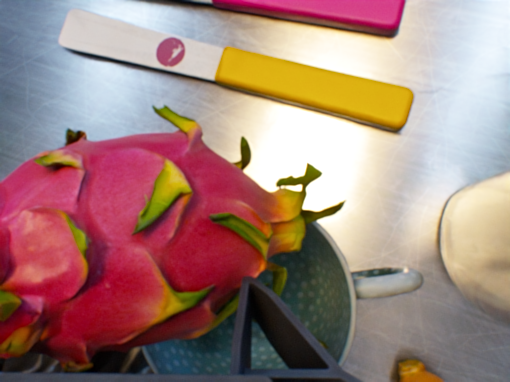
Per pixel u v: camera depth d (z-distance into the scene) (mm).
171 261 126
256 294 141
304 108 282
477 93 262
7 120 327
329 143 276
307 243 254
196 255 130
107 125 310
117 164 130
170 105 302
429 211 259
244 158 166
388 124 258
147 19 314
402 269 218
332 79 267
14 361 269
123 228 120
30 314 111
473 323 248
